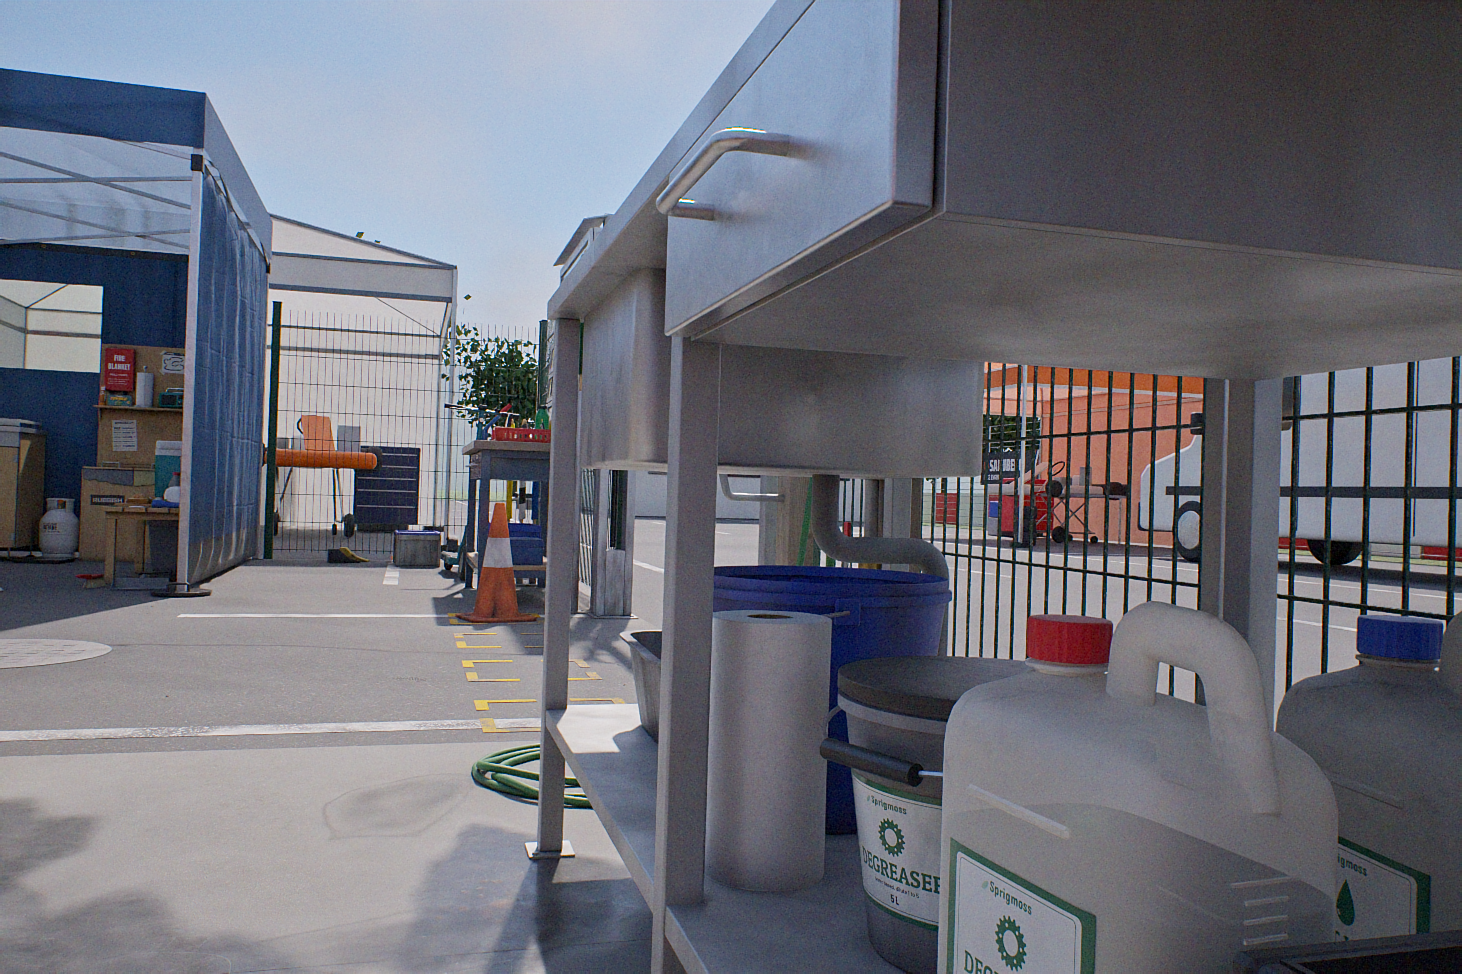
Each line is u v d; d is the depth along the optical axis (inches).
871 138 20.07
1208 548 48.97
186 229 310.97
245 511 286.38
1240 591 43.24
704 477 36.90
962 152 19.41
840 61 21.70
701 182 32.06
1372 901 24.18
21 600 195.48
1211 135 20.84
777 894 37.82
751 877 38.11
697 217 30.59
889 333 33.53
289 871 63.93
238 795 78.97
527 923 57.41
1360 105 21.80
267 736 97.72
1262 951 17.08
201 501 219.60
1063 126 19.97
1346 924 24.96
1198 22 20.76
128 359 302.87
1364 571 45.68
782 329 33.42
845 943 33.84
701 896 36.84
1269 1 21.21
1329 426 47.67
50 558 281.54
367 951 53.34
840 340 35.35
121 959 51.59
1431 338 31.22
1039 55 19.84
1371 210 21.86
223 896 59.78
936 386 56.46
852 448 55.18
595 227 211.19
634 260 50.98
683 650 36.69
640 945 55.08
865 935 34.51
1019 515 581.73
